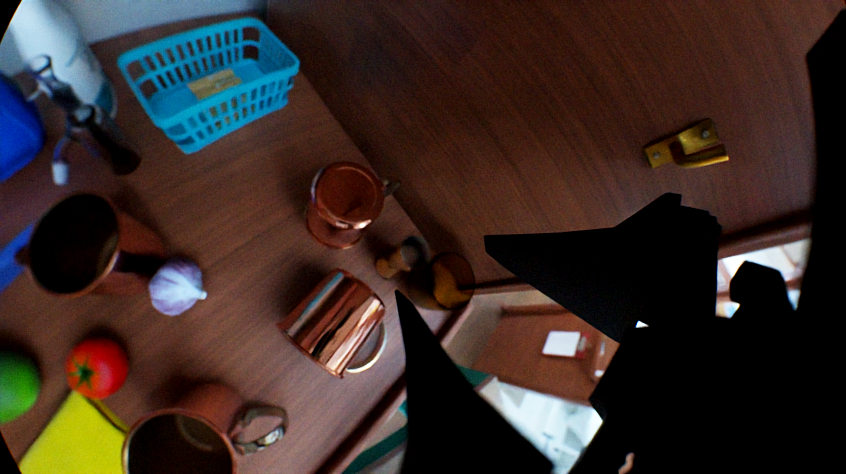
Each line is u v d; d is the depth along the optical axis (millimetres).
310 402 216
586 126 147
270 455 171
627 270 63
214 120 199
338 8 207
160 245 161
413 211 353
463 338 1414
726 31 57
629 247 60
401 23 182
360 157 348
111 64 141
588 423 1285
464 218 292
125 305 134
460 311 355
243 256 222
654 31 84
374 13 189
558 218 207
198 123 181
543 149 180
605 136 142
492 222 266
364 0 184
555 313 1314
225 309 196
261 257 234
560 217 205
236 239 222
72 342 89
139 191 162
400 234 351
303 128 304
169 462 96
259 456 164
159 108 183
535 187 206
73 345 89
